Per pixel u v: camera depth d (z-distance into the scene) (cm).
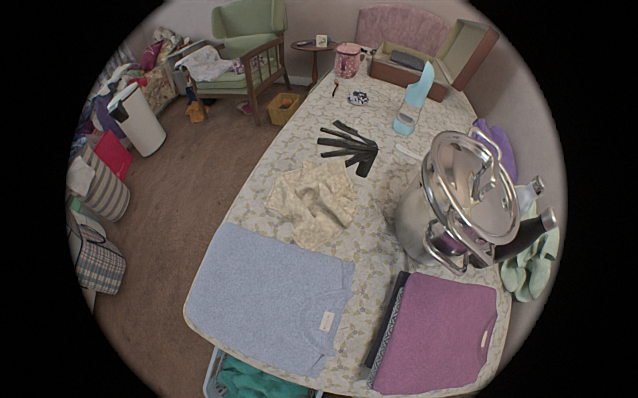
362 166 48.6
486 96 65.2
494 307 23.4
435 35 79.7
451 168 23.4
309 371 22.2
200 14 103.4
